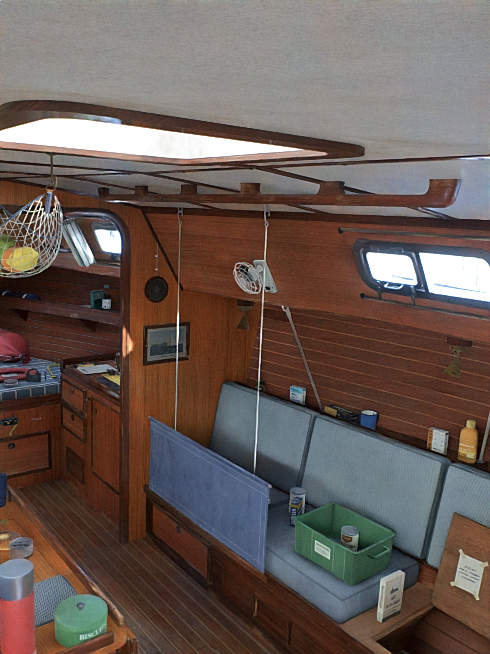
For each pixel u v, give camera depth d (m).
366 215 2.282
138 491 3.437
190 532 3.076
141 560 3.282
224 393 3.609
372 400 3.199
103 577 3.113
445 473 2.592
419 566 2.625
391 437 2.885
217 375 3.637
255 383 3.735
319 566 2.508
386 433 3.067
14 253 1.499
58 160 1.551
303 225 2.547
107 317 4.268
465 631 2.542
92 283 4.626
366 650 2.188
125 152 1.265
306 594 2.461
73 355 4.635
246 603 2.777
